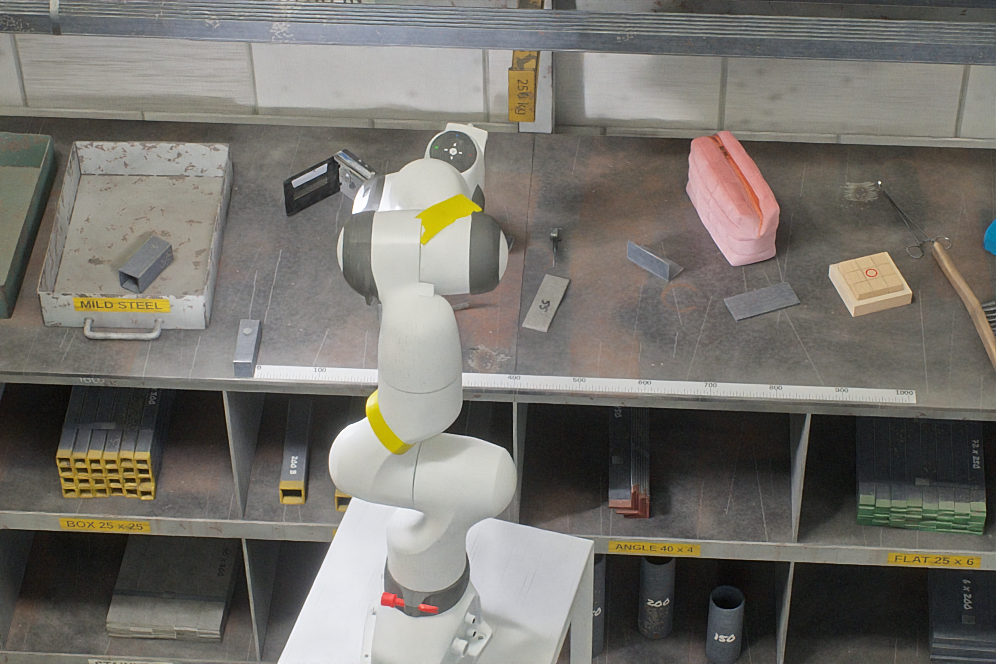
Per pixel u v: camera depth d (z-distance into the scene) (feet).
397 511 11.414
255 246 13.276
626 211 13.436
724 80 13.984
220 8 12.431
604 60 13.923
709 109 14.124
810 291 12.984
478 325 12.836
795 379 12.538
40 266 13.186
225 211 13.362
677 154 13.761
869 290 12.814
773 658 14.325
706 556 13.407
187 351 12.728
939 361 12.615
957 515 13.247
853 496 13.541
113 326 12.840
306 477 13.626
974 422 13.659
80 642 14.468
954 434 13.602
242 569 14.837
